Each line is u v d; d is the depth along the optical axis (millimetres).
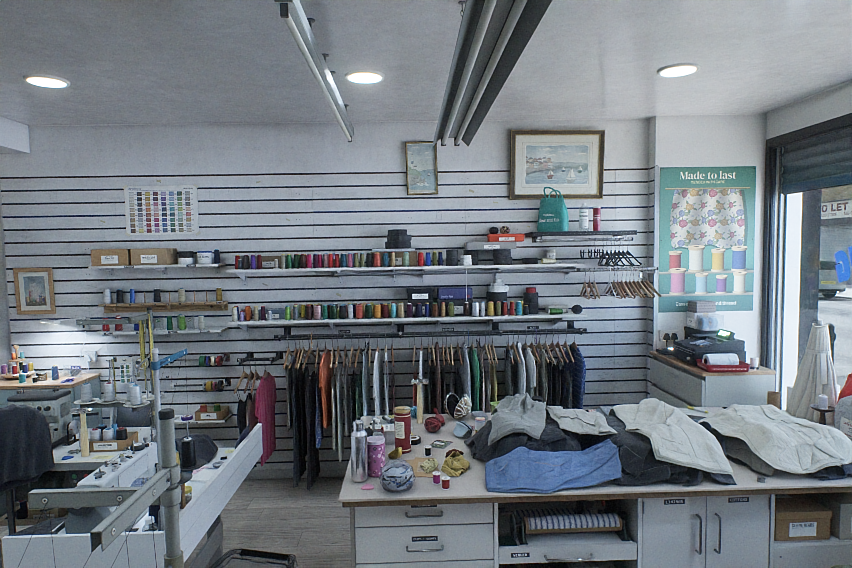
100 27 2520
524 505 2838
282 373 4536
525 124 4459
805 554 2469
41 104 3762
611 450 2430
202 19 2456
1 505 2908
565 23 2570
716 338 3956
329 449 4590
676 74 3308
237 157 4410
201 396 4529
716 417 2869
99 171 4385
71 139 4363
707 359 3740
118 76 3209
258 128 4399
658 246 4434
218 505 2388
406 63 3075
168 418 1025
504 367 4588
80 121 4249
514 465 2383
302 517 3908
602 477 2341
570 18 2515
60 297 4442
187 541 2051
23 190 4392
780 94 3840
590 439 2716
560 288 4557
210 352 4507
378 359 4236
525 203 4502
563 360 4168
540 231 4410
